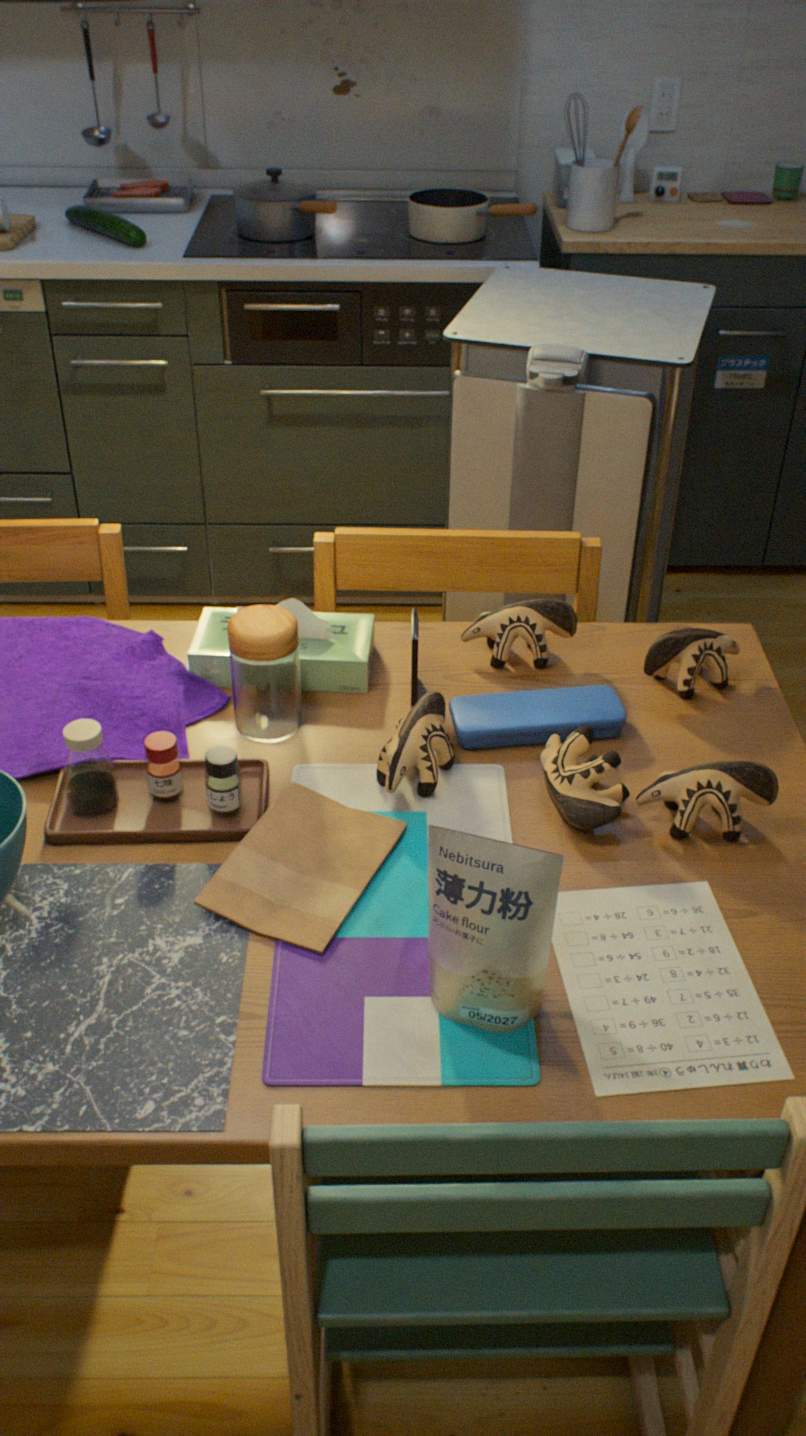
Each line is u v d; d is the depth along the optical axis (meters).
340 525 3.004
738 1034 1.168
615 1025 1.175
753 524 3.207
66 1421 1.553
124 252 2.671
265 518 2.987
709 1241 1.199
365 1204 1.018
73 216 2.810
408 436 2.869
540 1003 1.174
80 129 3.057
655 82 3.004
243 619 1.464
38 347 2.740
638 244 2.793
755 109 3.047
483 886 1.092
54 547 1.823
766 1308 1.105
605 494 2.181
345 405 2.824
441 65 2.982
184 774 1.464
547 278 2.473
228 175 3.110
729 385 2.989
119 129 3.058
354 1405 1.572
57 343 2.736
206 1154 1.076
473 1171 0.995
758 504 3.174
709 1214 1.039
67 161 3.099
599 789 1.460
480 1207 1.024
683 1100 1.108
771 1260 1.060
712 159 3.112
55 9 2.906
